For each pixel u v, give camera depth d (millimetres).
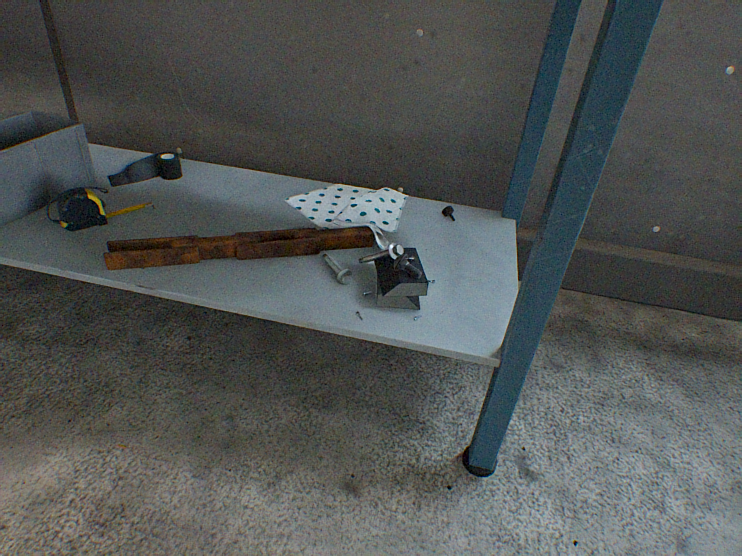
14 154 870
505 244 972
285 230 888
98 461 804
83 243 864
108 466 798
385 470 832
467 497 804
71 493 757
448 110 1158
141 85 1286
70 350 994
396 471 832
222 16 1147
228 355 1018
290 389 958
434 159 1231
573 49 1033
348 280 814
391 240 951
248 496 776
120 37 1226
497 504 798
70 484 768
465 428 915
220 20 1153
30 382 921
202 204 1009
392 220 1010
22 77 1347
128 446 830
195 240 835
